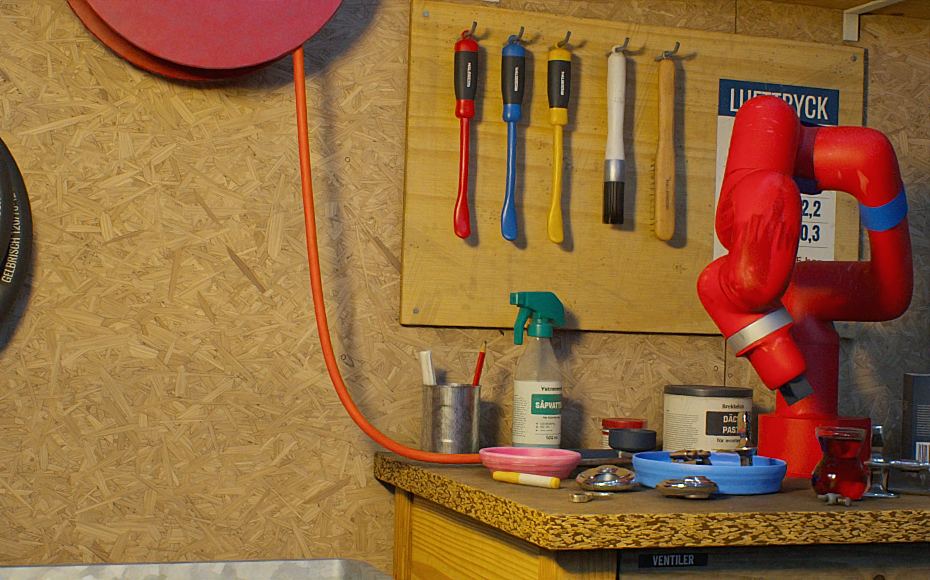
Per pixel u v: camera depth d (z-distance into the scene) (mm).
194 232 1969
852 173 1773
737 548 1549
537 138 2115
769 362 1653
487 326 2089
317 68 2026
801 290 1912
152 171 1951
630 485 1648
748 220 1638
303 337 2018
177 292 1961
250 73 1917
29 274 1899
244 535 1990
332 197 2032
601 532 1463
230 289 1985
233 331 1986
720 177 2212
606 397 2167
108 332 1932
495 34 2095
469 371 2097
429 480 1806
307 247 1840
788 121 1742
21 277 1783
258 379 1997
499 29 2097
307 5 1832
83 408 1921
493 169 2093
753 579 1556
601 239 2148
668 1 2203
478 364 1992
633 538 1475
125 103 1940
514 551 1616
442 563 1847
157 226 1953
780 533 1530
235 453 1986
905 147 2340
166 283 1957
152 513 1949
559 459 1740
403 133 2066
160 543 1953
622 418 2085
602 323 2148
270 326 2003
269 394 2002
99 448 1927
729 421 2056
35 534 1900
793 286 1920
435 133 2065
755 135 1731
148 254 1949
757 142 1726
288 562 1944
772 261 1621
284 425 2008
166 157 1957
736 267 1624
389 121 2059
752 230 1632
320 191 2026
